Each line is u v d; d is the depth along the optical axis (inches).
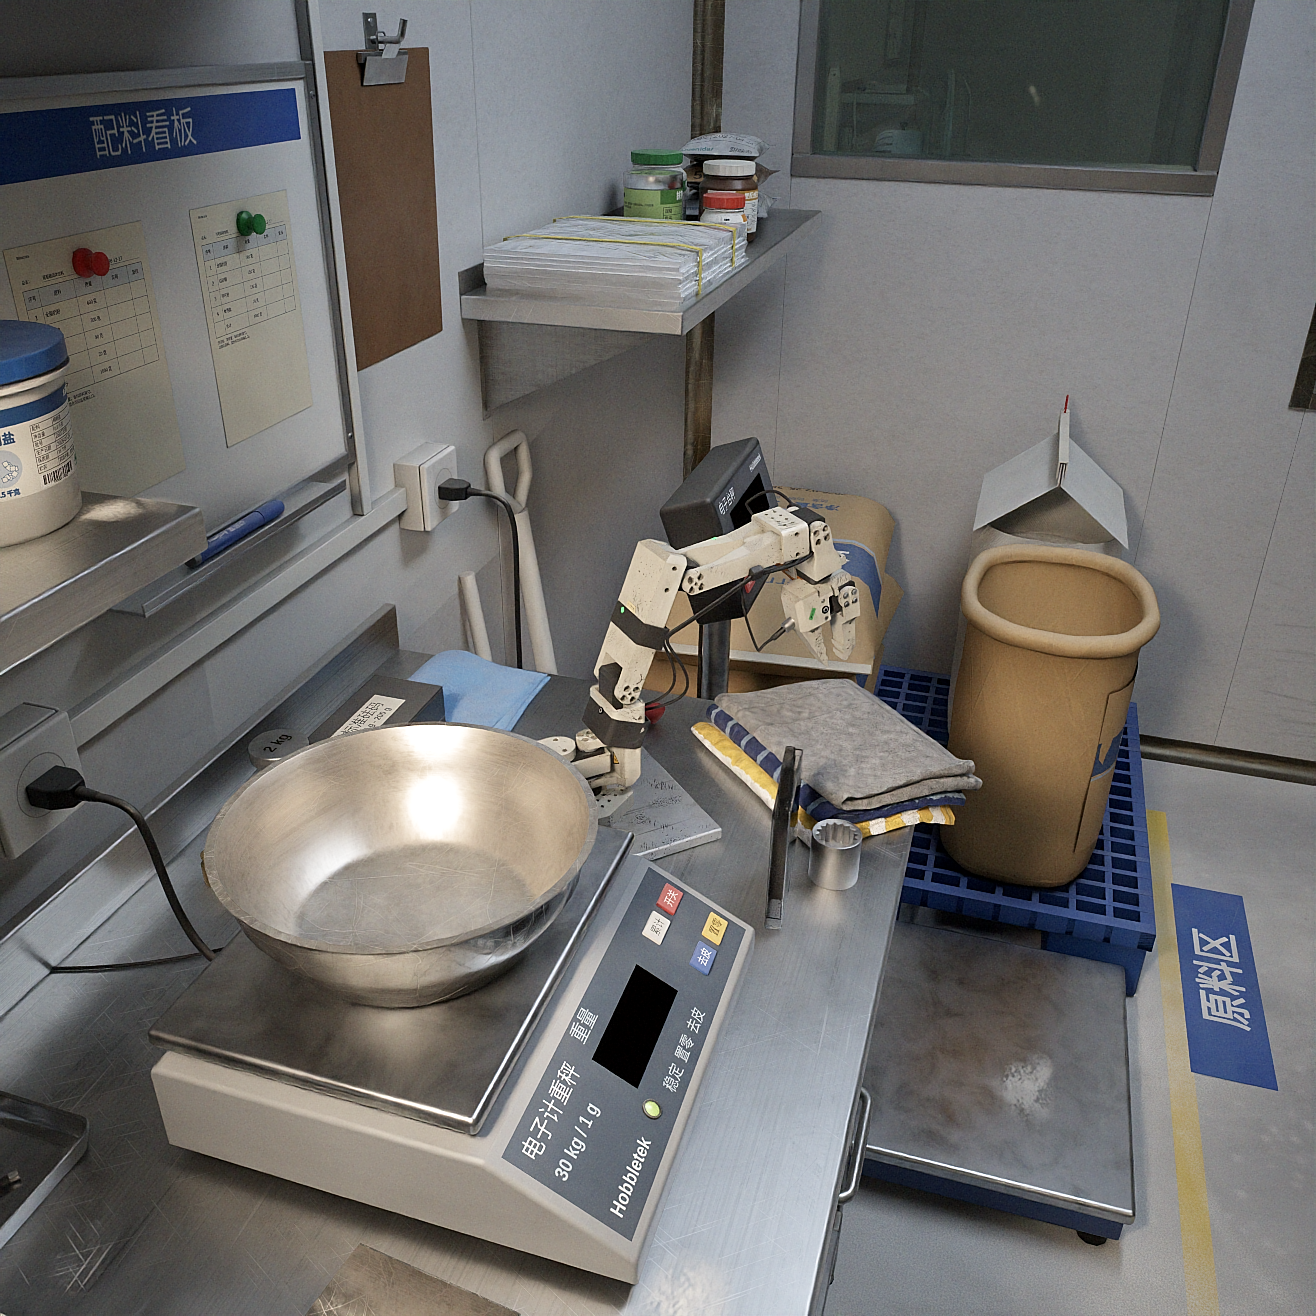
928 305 96.59
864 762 45.20
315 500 46.72
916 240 94.63
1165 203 88.21
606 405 84.76
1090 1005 74.64
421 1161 28.13
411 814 36.28
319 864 34.75
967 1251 63.90
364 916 33.23
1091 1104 67.77
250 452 45.15
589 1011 32.12
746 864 42.69
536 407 72.46
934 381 99.18
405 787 36.29
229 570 45.66
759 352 102.53
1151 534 99.46
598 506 86.44
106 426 37.69
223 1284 28.32
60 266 34.91
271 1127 29.38
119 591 27.55
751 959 38.38
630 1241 27.77
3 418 26.22
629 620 42.17
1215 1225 65.35
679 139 91.68
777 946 38.93
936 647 109.99
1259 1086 73.94
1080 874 84.12
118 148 36.37
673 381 100.19
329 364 49.39
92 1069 34.08
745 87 93.32
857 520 93.22
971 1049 71.37
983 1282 62.32
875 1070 69.88
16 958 35.98
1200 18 203.36
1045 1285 62.18
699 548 43.23
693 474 60.71
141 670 40.82
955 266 94.63
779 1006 36.56
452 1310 26.87
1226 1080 74.41
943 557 105.87
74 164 34.82
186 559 29.69
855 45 159.81
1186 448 95.55
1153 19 203.48
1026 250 92.53
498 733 35.66
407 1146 28.04
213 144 40.47
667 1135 30.37
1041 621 85.95
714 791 46.71
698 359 103.98
